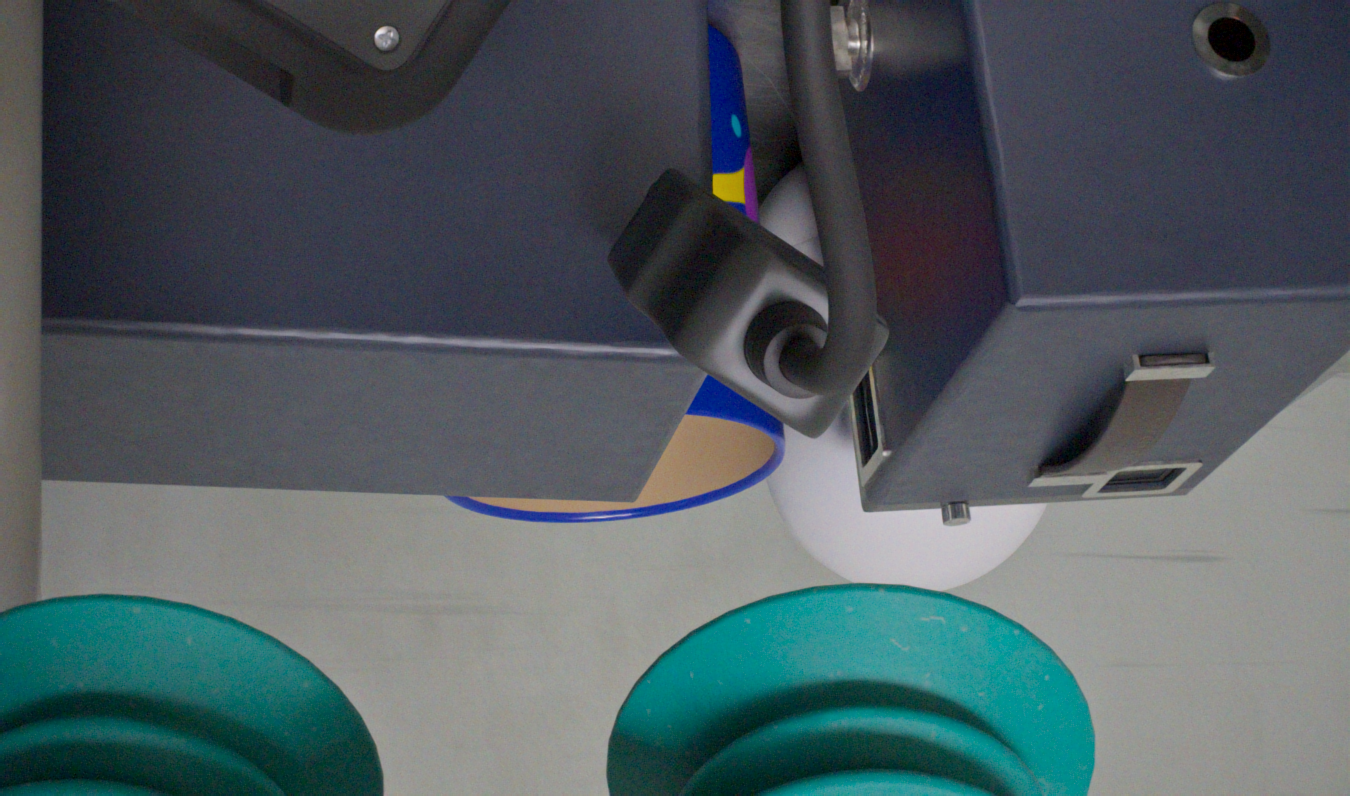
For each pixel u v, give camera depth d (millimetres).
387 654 692
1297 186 440
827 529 587
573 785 700
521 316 390
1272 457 852
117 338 377
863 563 589
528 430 424
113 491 676
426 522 712
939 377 469
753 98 587
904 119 487
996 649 147
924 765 142
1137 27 447
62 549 664
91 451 429
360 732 152
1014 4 444
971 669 147
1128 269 428
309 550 694
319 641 685
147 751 142
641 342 393
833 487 580
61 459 433
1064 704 151
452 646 701
